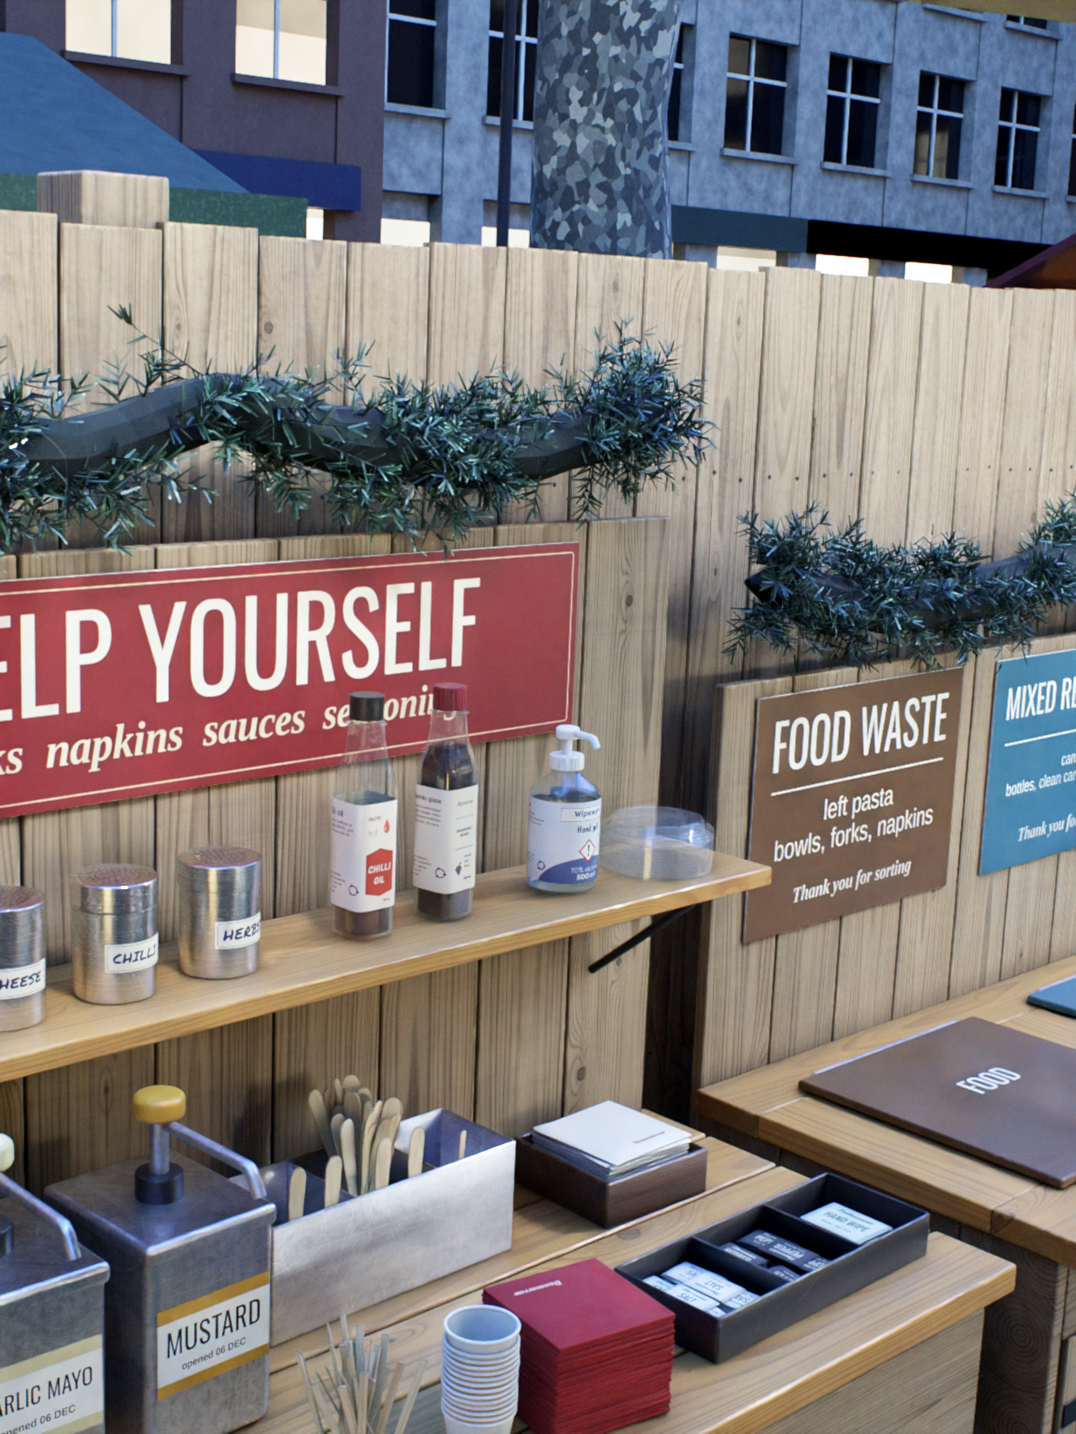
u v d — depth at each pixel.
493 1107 2.123
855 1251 1.881
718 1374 1.734
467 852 1.877
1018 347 2.720
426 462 1.851
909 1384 1.869
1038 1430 2.062
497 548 1.984
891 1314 1.852
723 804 2.308
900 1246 1.937
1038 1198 2.093
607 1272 1.721
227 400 1.660
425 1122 1.993
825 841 2.450
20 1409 1.455
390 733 1.927
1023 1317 2.062
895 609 2.392
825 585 2.265
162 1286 1.526
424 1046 2.036
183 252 1.775
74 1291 1.470
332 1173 1.768
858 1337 1.807
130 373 1.759
